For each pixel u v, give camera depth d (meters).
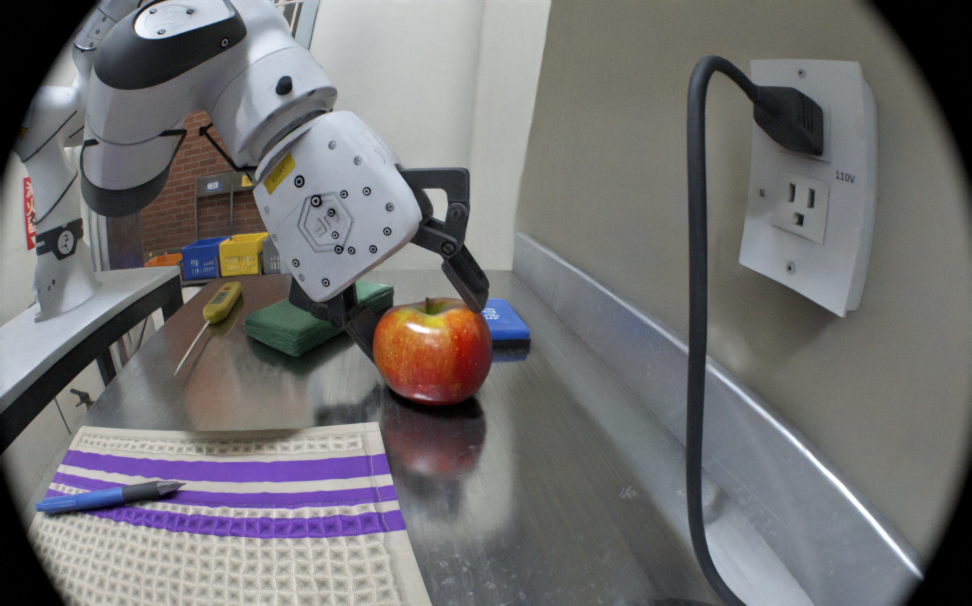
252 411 0.232
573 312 0.407
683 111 0.237
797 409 0.160
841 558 0.087
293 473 0.185
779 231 0.142
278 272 2.944
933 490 0.052
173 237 2.865
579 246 0.433
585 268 0.422
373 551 0.148
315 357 0.311
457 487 0.198
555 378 0.314
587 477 0.210
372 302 0.395
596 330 0.361
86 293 0.347
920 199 0.066
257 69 0.166
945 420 0.055
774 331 0.182
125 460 0.145
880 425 0.098
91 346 0.292
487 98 0.795
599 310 0.354
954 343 0.054
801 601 0.097
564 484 0.205
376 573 0.137
